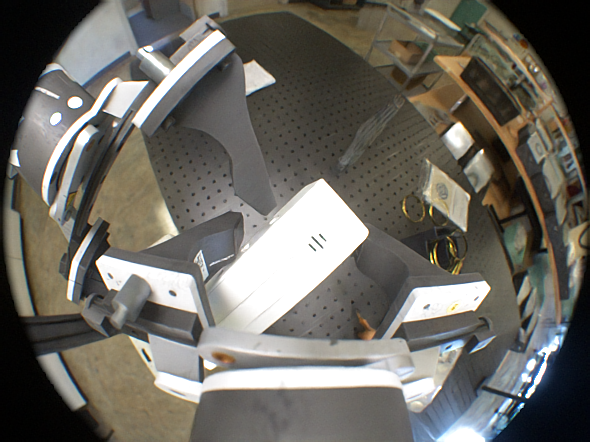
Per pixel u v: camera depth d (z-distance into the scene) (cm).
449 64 66.1
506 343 40.2
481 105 60.9
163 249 8.1
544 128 66.4
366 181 46.2
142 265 5.6
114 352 87.9
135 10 208.5
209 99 6.7
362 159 47.6
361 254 11.6
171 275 5.5
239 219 12.0
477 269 45.0
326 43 60.2
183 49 5.4
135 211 115.1
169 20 182.3
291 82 51.6
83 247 7.5
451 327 5.8
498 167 97.8
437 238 32.8
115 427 62.4
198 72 5.3
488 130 114.2
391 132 51.3
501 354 39.0
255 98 48.6
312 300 38.6
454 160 53.1
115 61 141.4
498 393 26.0
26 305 57.2
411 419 32.4
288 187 43.5
